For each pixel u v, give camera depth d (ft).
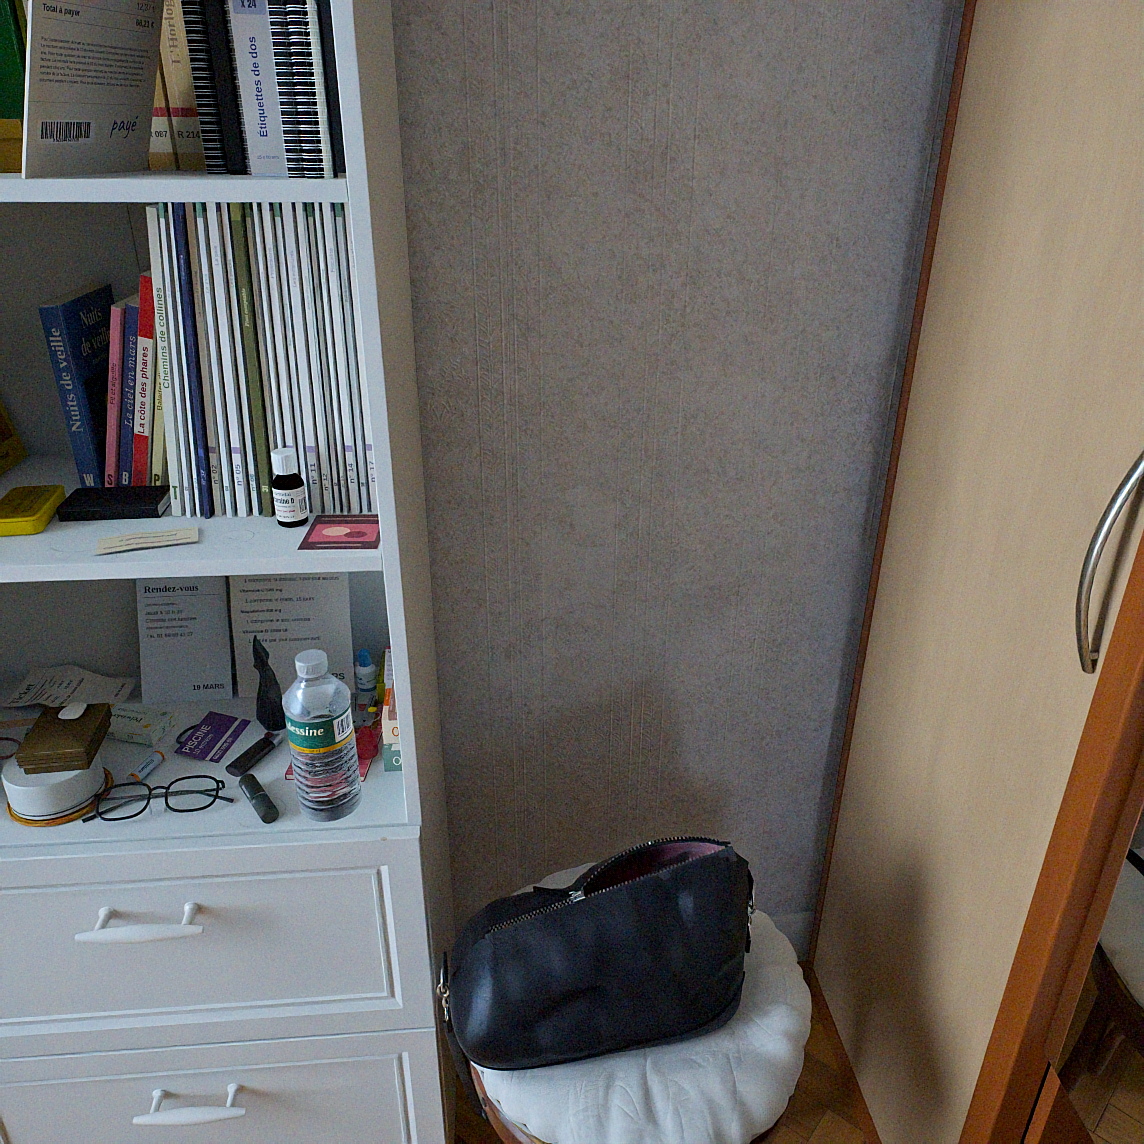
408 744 3.077
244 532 2.924
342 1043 3.583
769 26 3.258
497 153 3.358
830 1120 4.450
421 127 3.299
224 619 3.887
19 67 2.604
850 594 4.312
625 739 4.561
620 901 3.142
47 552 2.777
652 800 4.746
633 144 3.386
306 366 2.839
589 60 3.254
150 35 2.469
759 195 3.503
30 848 3.103
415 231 3.449
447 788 4.595
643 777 4.676
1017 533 2.917
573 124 3.339
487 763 4.550
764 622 4.337
